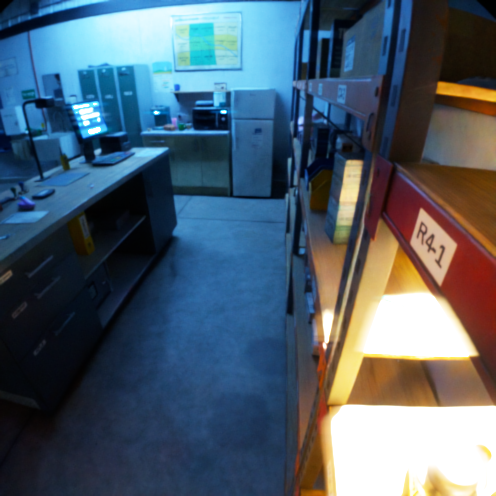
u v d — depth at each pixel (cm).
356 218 39.5
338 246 90.1
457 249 16.8
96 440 138.1
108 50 397.8
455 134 95.2
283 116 422.5
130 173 210.6
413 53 23.5
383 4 45.7
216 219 366.8
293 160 265.7
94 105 233.5
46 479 118.6
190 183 429.2
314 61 123.8
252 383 169.5
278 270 269.4
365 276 35.9
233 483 123.5
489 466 37.9
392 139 27.6
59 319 146.3
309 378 102.2
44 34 389.0
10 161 507.3
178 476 125.6
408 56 23.7
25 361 122.8
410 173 24.6
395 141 27.6
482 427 44.1
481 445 40.2
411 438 44.1
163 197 279.7
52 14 371.0
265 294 239.6
